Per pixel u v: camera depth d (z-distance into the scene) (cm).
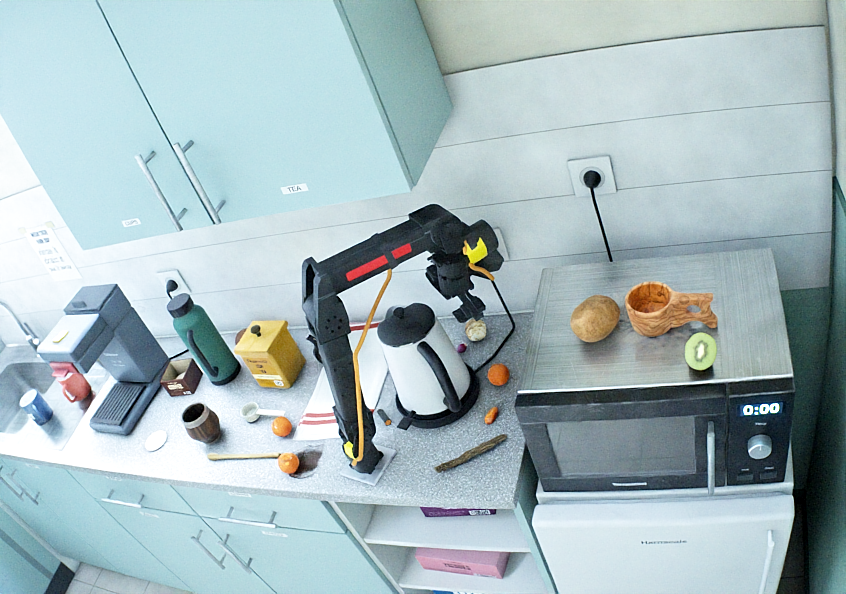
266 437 157.5
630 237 140.1
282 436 154.9
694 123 119.0
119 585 250.0
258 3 93.3
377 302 125.2
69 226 137.8
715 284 117.2
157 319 202.2
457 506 128.8
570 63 118.4
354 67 97.2
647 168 128.3
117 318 173.1
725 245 134.5
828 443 142.1
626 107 121.1
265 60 99.8
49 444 183.7
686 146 122.6
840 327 125.9
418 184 145.5
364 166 108.8
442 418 141.5
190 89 106.5
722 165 122.8
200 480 153.2
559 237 145.0
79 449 177.3
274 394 168.5
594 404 107.3
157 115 111.8
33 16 102.7
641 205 134.2
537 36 117.3
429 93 120.1
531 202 141.1
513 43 119.5
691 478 113.9
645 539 119.7
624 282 125.9
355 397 129.1
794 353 148.4
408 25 114.0
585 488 123.2
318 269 116.0
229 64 101.6
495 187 141.0
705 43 108.0
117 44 103.5
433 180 143.8
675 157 124.9
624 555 125.3
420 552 169.6
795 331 144.1
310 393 164.5
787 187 121.2
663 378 105.7
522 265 152.7
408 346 133.2
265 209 120.2
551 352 118.9
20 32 105.6
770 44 103.9
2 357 239.3
